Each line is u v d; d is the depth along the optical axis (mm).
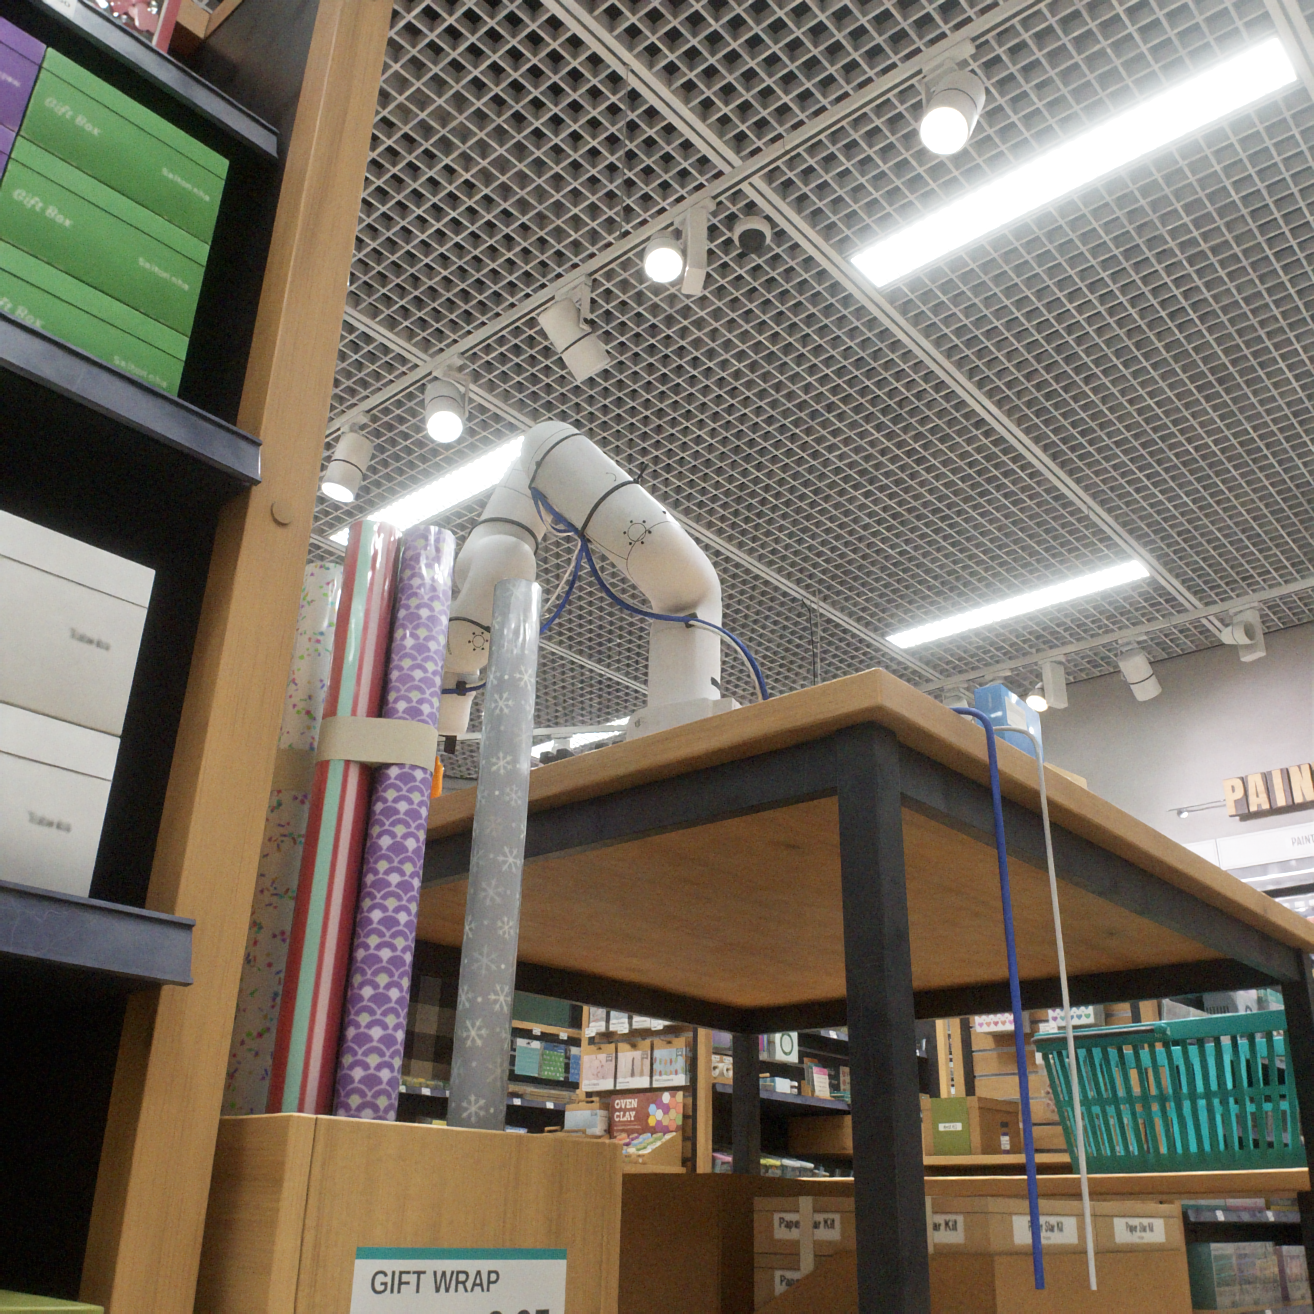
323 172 890
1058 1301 1113
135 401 717
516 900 874
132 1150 620
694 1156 4696
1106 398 5278
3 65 746
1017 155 4083
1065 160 4101
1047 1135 3776
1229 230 4355
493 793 895
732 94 3912
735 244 4496
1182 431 5472
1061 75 3820
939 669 7846
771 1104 5226
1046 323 4861
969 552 6428
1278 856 6721
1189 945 1653
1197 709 7357
